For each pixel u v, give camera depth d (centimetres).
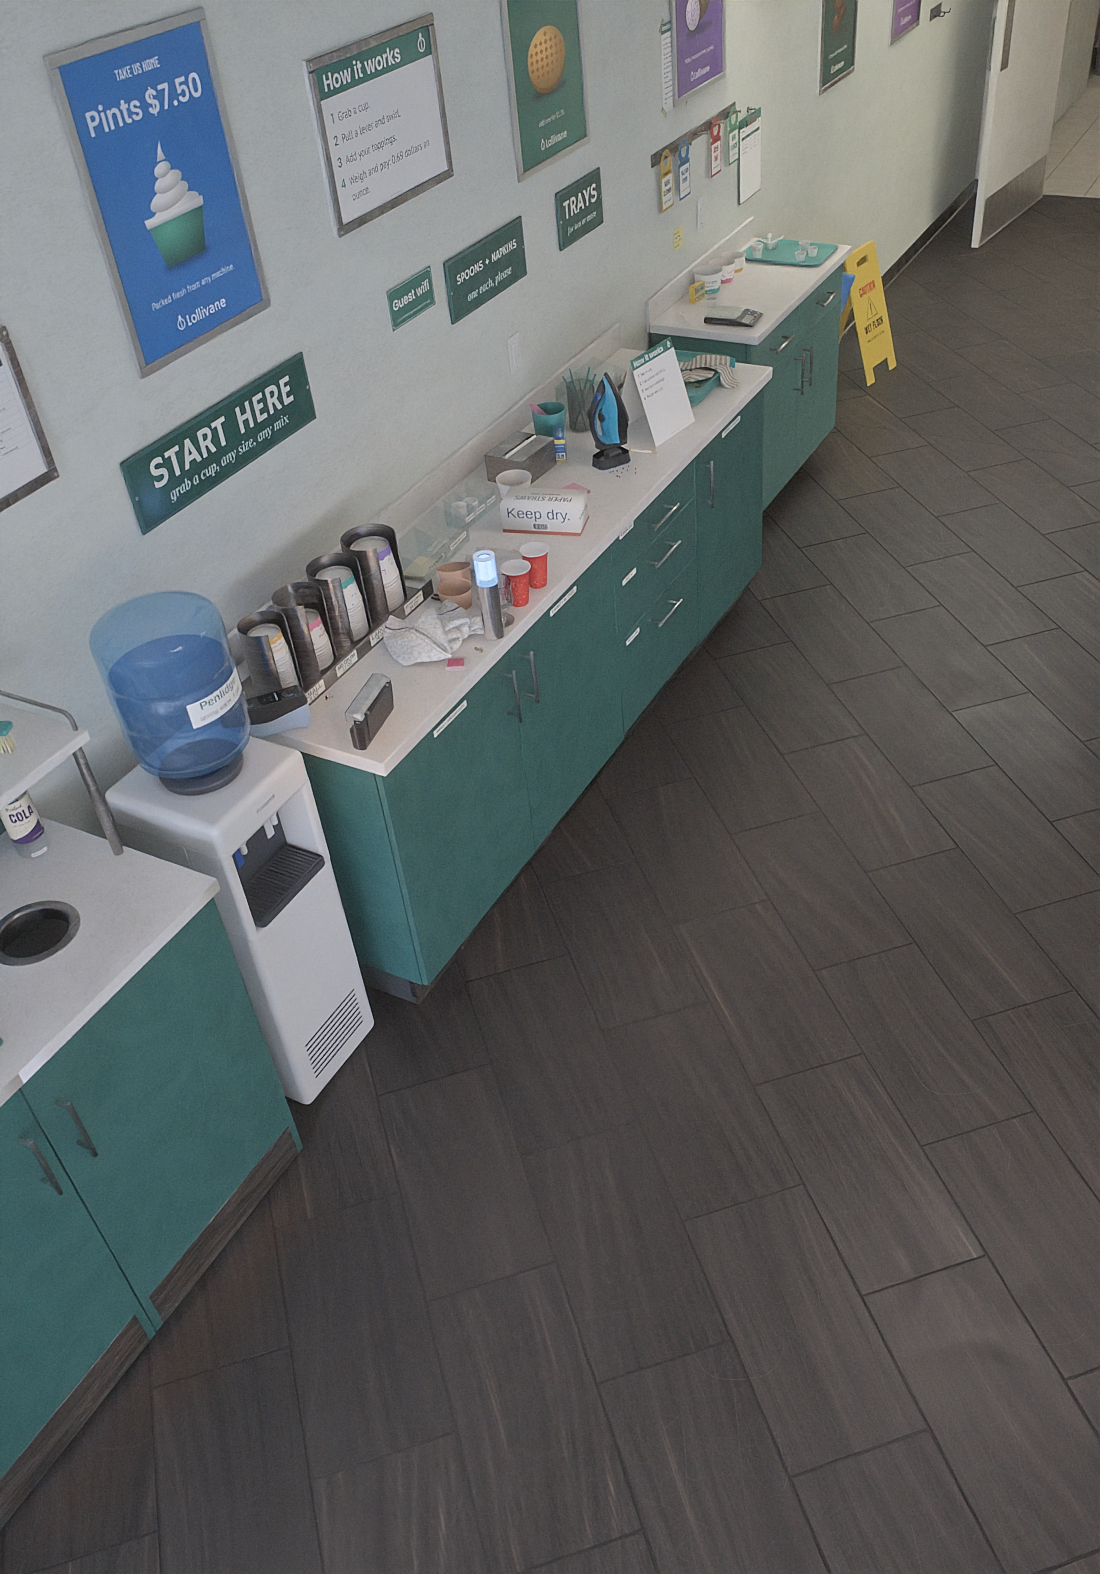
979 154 857.5
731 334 488.8
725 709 462.1
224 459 320.6
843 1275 297.3
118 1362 288.6
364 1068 353.1
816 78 589.1
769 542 547.4
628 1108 336.5
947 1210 307.6
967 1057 340.4
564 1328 292.9
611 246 464.5
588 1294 298.6
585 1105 338.3
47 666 290.5
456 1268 306.1
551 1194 319.1
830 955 370.8
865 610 502.9
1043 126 812.9
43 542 281.0
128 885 272.6
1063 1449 265.1
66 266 268.5
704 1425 274.3
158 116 277.9
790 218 604.2
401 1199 321.5
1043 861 392.6
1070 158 914.2
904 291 749.4
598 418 405.4
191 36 280.2
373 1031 362.7
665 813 422.5
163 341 294.8
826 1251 302.1
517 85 388.6
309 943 323.1
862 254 636.3
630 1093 340.0
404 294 367.2
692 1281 299.0
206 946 278.8
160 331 293.3
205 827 282.7
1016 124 776.3
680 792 429.8
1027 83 769.6
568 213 431.0
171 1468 276.2
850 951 371.3
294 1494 270.2
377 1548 261.0
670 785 432.9
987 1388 275.5
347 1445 276.9
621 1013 360.6
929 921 377.7
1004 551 527.6
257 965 308.7
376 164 342.4
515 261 410.7
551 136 411.4
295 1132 328.7
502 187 396.8
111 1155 268.9
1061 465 578.3
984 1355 280.9
